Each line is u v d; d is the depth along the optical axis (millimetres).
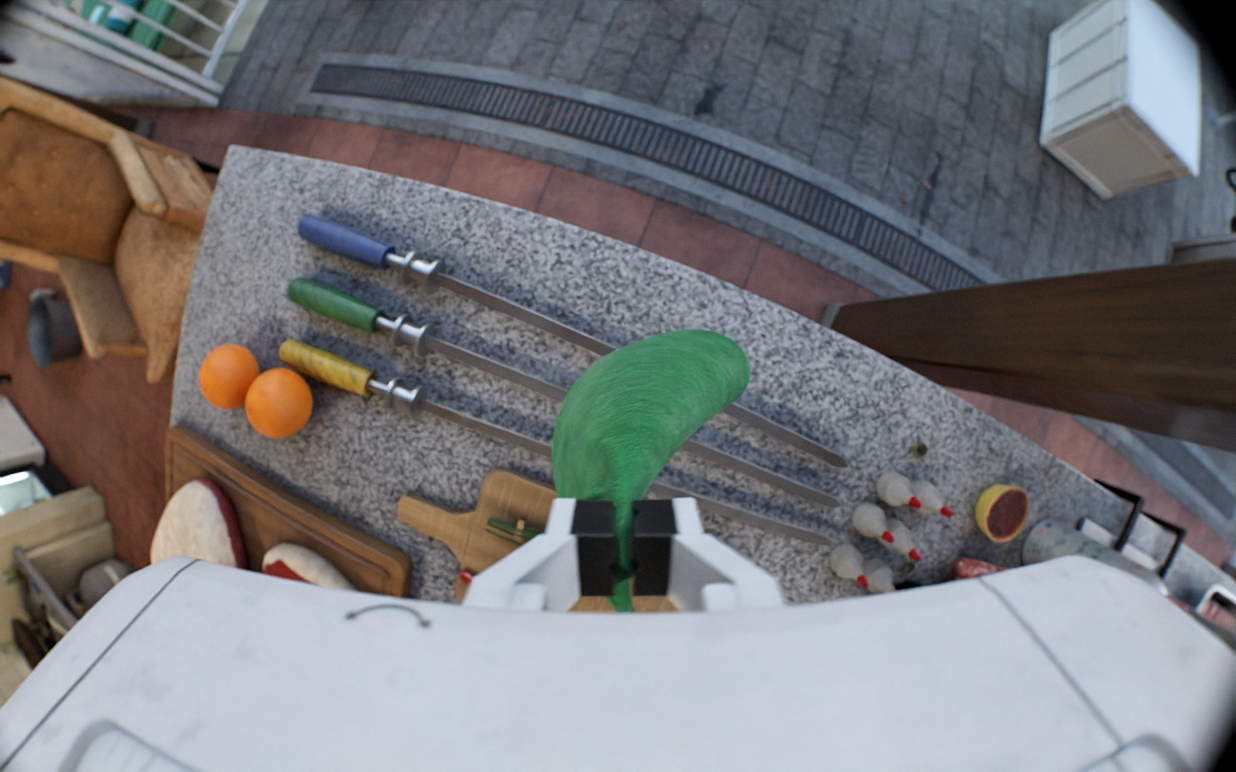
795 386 417
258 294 474
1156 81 555
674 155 1220
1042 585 52
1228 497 1005
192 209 992
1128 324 260
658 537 95
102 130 774
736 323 416
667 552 96
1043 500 392
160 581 59
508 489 450
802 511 434
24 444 1739
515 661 54
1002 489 375
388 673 51
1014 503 372
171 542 445
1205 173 829
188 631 51
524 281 434
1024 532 401
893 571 430
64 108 639
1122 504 372
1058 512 391
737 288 411
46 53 713
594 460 135
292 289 433
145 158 930
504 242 430
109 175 878
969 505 408
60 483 1791
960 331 568
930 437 405
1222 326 157
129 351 1096
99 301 1003
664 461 135
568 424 195
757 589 75
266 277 470
